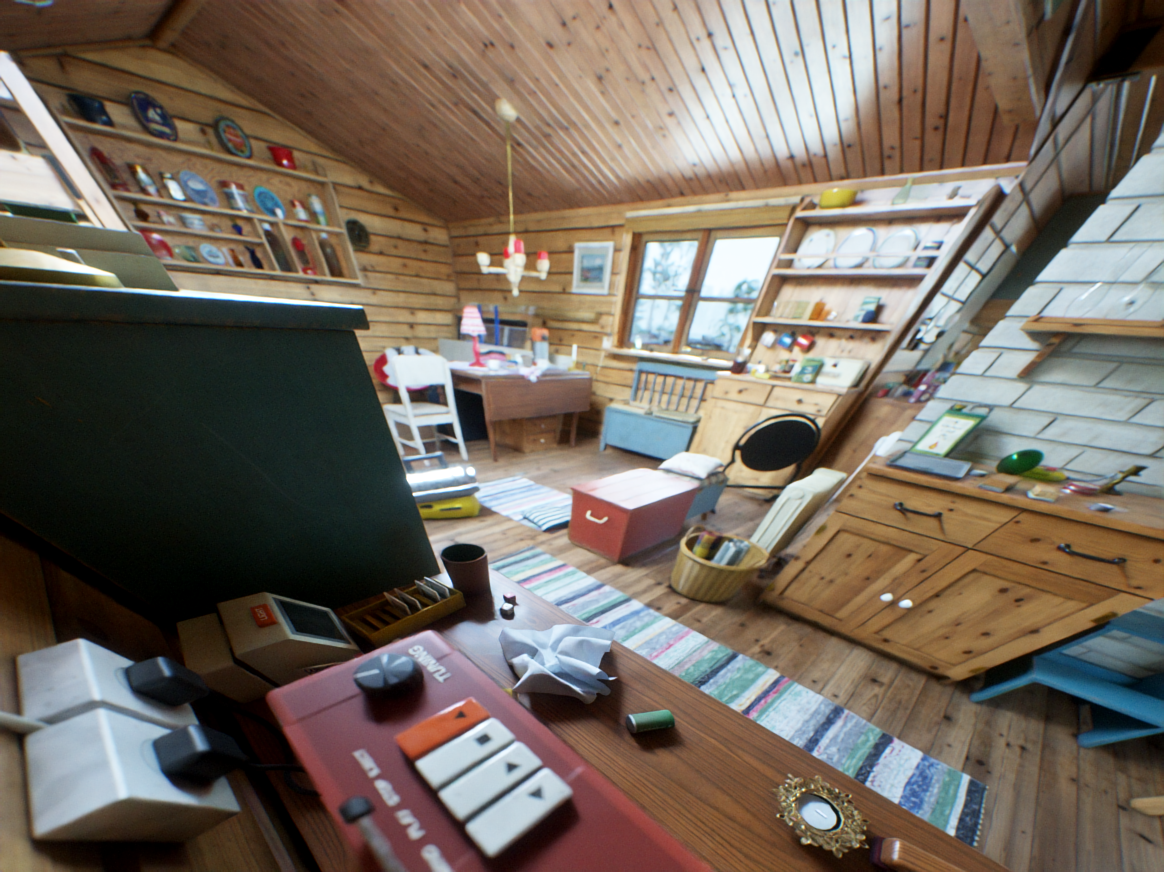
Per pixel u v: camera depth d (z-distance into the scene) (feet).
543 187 8.417
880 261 6.353
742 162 6.311
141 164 7.743
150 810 0.586
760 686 4.308
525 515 7.238
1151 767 3.790
